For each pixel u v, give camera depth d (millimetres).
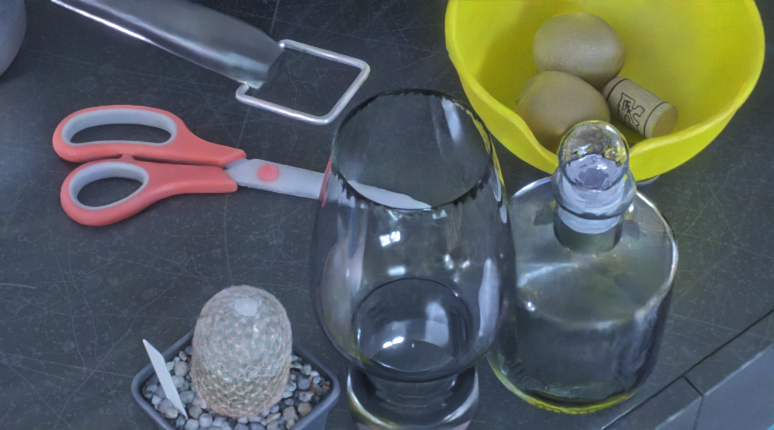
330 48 883
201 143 830
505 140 784
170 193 816
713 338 764
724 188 819
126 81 871
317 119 703
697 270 788
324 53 731
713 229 803
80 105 862
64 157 832
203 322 641
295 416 669
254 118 853
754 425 833
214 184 815
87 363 762
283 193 822
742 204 813
